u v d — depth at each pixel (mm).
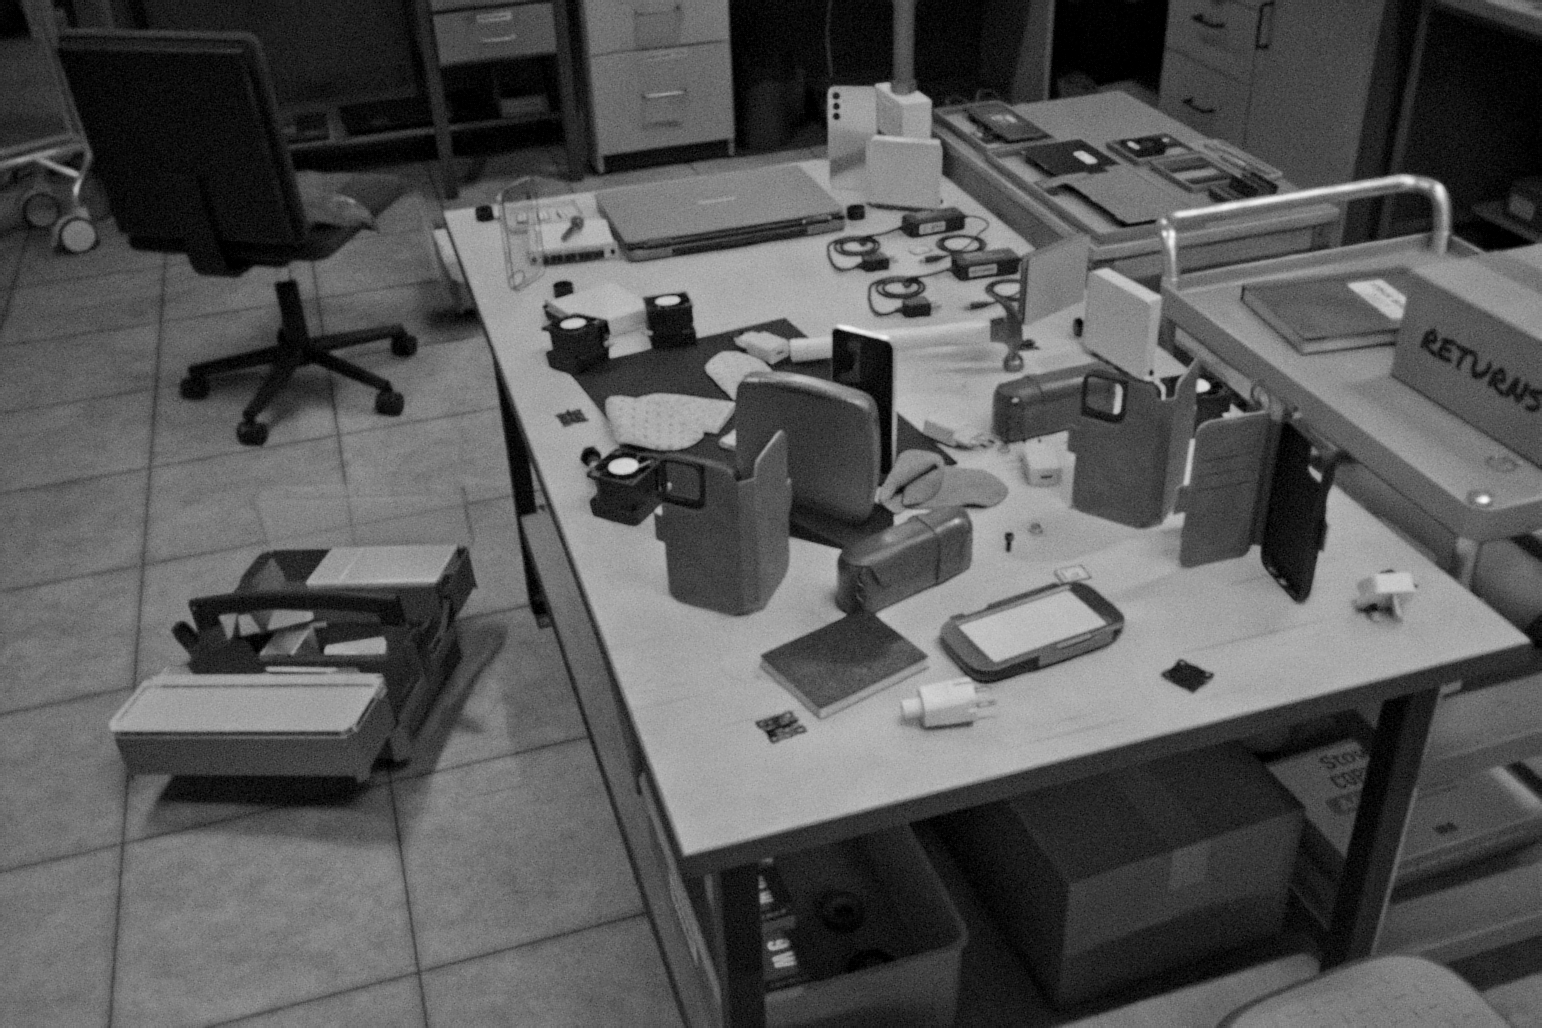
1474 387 1590
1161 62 5447
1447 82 3648
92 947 2086
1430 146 3730
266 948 2073
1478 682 1738
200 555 2931
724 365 1853
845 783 1225
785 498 1439
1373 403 1656
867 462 1486
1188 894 1652
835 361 1594
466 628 2694
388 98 4944
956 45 5378
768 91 4753
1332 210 2125
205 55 2803
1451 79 3647
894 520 1557
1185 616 1402
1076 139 2373
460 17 4310
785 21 5141
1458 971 1968
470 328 3784
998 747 1256
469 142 5051
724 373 1835
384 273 4108
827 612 1427
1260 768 1707
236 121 2875
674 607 1443
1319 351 1764
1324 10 3661
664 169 4751
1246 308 1877
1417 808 1942
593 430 1750
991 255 2082
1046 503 1579
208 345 3753
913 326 1959
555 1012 1963
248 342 3759
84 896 2169
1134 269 2079
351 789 2343
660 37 4528
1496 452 1558
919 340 1828
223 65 2808
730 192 2320
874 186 2299
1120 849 1607
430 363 3621
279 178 2962
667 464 1667
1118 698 1304
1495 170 3831
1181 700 1299
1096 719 1282
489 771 2367
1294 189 2194
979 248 2167
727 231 2197
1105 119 2500
